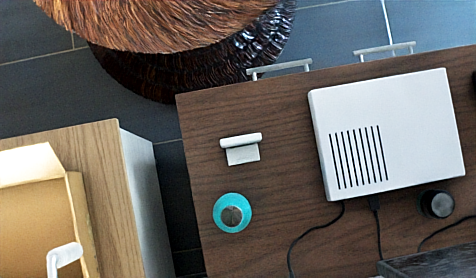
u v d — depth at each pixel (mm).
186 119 1427
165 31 1210
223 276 1409
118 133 1330
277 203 1418
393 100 1366
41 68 1960
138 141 1624
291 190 1419
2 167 1153
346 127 1363
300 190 1419
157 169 1944
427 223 1416
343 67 1434
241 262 1411
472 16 1972
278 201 1418
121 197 1322
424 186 1420
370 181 1357
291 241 1413
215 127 1426
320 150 1373
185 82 1900
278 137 1425
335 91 1367
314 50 1965
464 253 1026
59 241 1313
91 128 1329
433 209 1317
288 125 1427
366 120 1363
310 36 1967
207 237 1413
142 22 1211
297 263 1411
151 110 1954
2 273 1308
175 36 1209
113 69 1928
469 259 964
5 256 1310
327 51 1965
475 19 1972
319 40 1966
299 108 1429
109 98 1955
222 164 1422
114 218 1319
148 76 1903
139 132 1950
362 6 1972
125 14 1211
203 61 1865
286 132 1426
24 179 1197
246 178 1420
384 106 1365
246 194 1418
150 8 1212
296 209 1417
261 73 1936
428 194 1345
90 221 1318
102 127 1329
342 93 1366
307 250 1412
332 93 1366
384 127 1363
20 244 1312
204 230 1414
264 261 1411
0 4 1971
